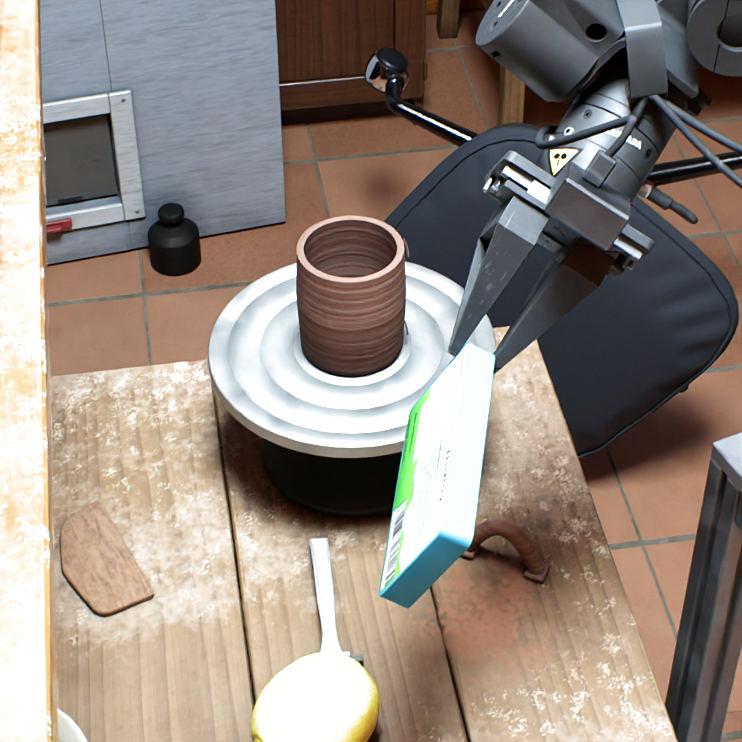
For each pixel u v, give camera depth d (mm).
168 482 1319
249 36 2617
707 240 2835
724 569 1335
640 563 2304
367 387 1230
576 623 1209
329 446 1187
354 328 1202
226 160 2758
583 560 1253
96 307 2726
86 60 2567
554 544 1265
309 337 1228
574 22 958
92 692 1169
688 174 2371
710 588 1361
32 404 714
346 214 2903
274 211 2854
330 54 2957
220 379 1239
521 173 971
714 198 2922
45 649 617
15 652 616
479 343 1265
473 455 945
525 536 1225
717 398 2547
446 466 941
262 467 1330
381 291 1189
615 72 989
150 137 2689
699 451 2463
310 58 2957
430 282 1319
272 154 2775
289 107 3010
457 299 1303
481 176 2078
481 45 980
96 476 1325
